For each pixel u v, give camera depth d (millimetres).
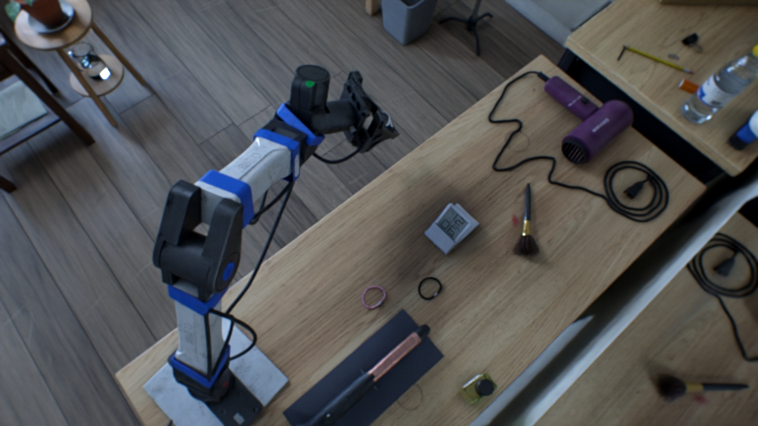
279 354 902
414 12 1986
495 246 993
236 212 557
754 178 1087
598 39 1169
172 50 2155
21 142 1769
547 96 1148
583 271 974
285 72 2113
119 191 1871
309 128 769
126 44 2166
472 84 2099
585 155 1020
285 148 695
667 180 1060
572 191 1047
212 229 562
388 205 1028
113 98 2046
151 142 1961
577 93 1090
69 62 1666
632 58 1147
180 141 1965
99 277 1732
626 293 1100
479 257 983
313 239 995
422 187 1046
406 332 918
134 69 1978
